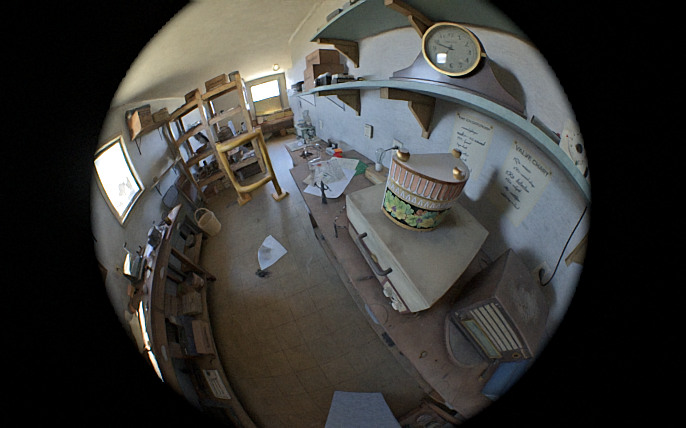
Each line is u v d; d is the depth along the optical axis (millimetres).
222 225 1721
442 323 272
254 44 946
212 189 2236
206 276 961
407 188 266
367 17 230
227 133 1996
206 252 1359
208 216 1610
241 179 2652
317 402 330
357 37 451
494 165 307
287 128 4810
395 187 293
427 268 252
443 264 251
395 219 339
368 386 457
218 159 1970
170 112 956
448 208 265
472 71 129
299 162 1264
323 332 857
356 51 569
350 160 1008
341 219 625
